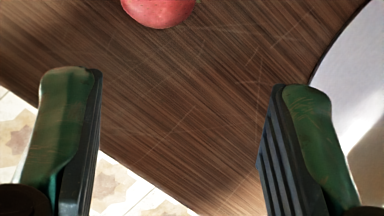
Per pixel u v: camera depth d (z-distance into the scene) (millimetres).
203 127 281
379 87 299
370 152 321
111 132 266
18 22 227
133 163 279
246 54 267
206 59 261
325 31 273
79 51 241
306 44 274
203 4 247
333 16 270
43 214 122
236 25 257
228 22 255
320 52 279
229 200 311
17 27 228
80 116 146
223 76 269
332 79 286
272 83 280
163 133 275
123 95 258
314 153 145
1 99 1243
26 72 239
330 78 286
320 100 161
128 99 260
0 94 1236
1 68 234
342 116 301
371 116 307
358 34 277
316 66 281
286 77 280
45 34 233
